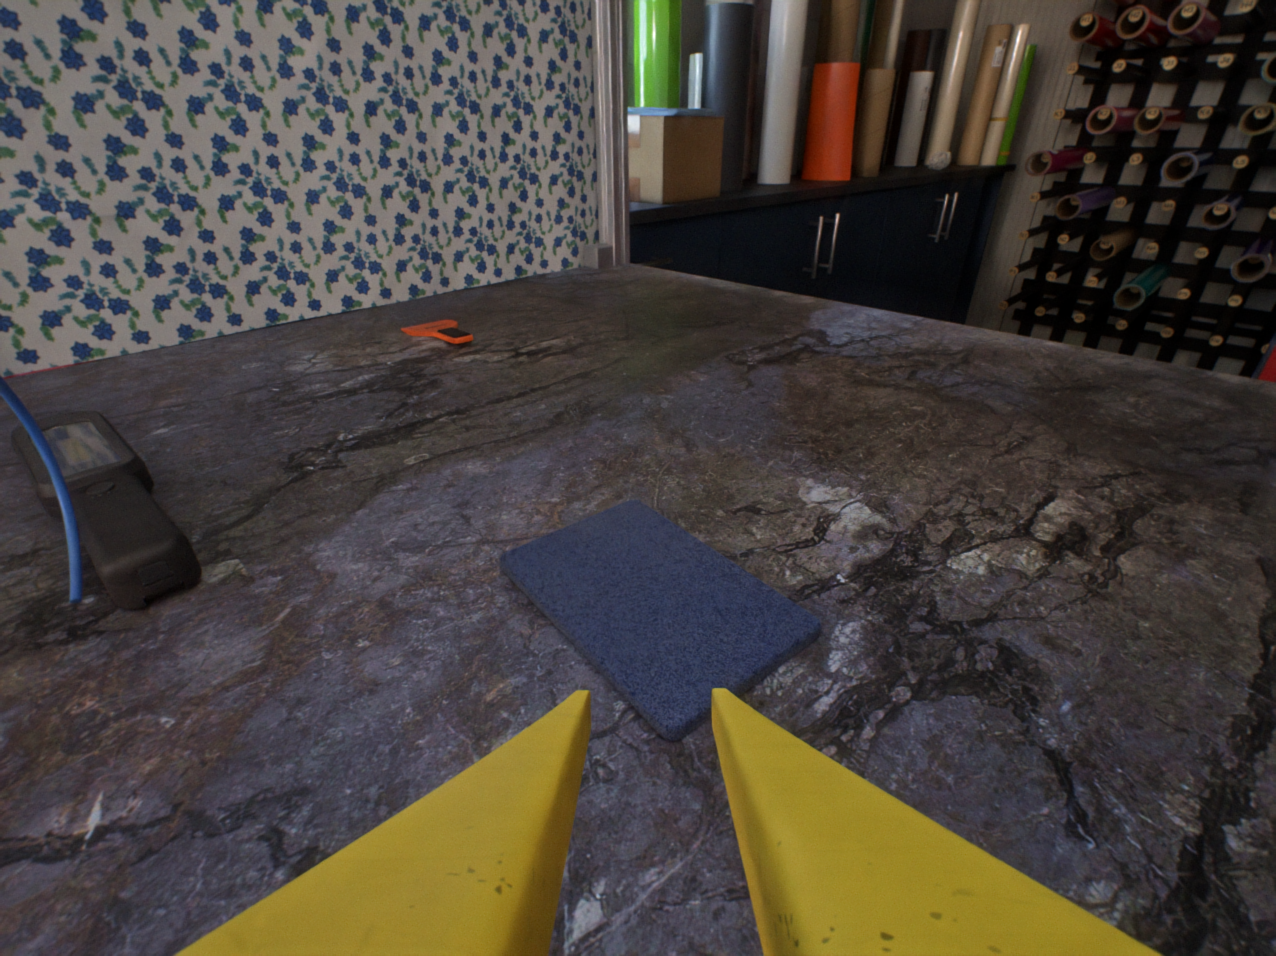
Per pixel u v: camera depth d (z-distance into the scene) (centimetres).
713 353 67.4
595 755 24.4
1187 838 21.5
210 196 68.2
